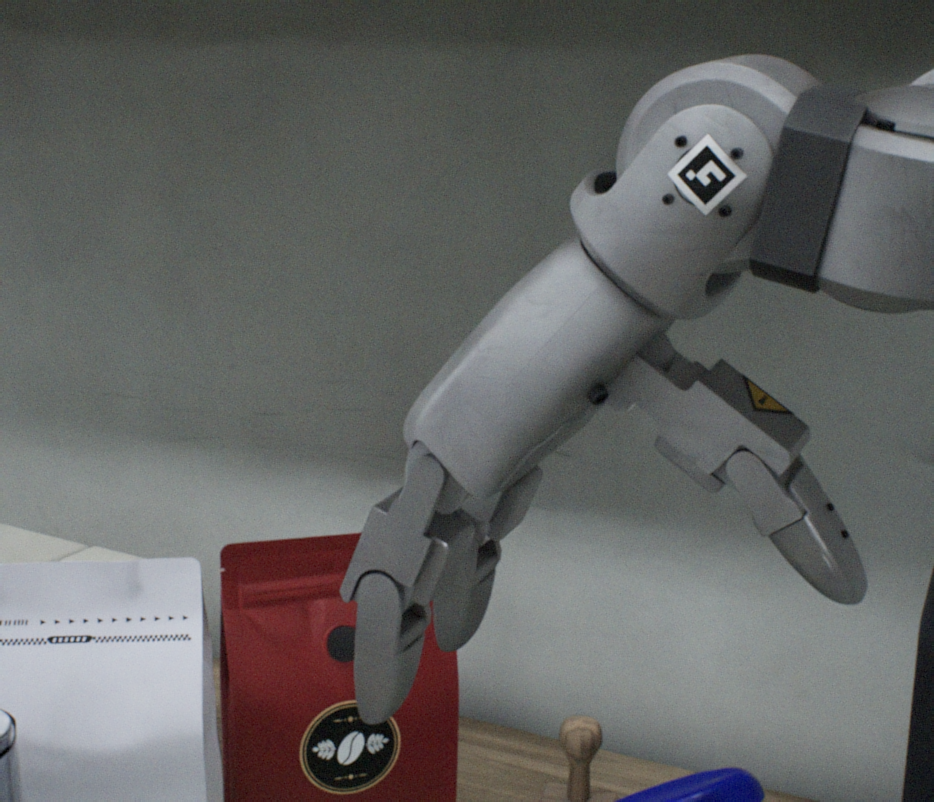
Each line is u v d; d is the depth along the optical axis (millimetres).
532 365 420
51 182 1104
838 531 435
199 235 1054
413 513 446
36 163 1107
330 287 1015
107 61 1058
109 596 742
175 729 737
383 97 965
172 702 737
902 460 865
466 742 987
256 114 1012
